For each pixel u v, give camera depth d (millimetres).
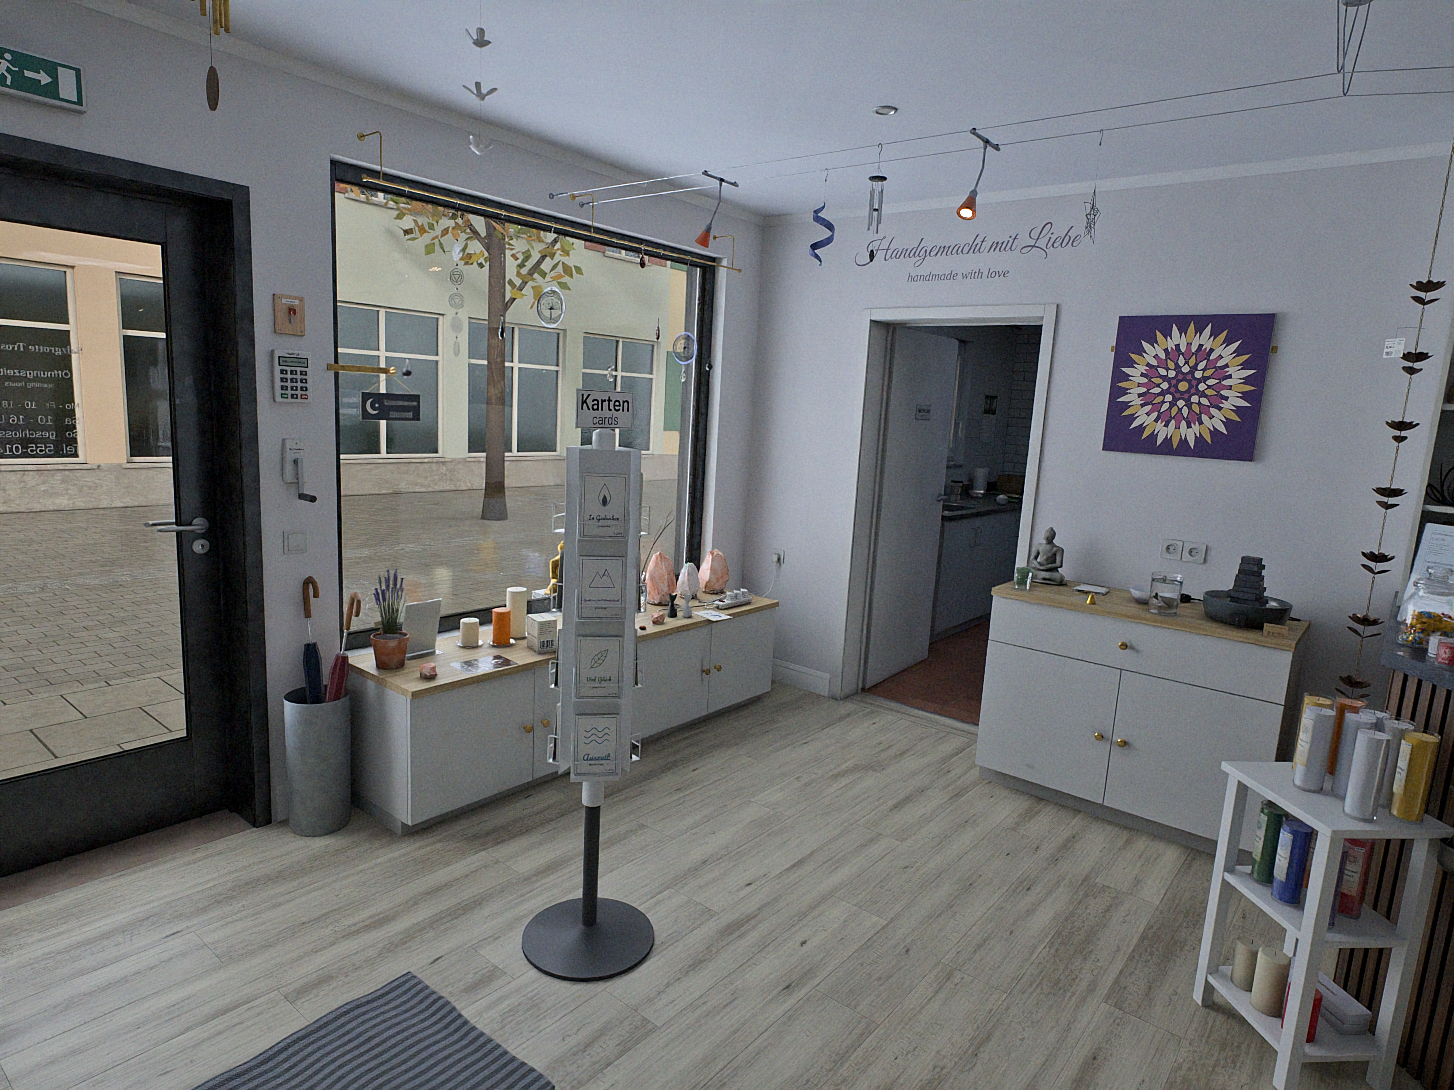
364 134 2935
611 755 2303
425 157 3116
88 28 2323
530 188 3481
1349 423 3125
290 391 2846
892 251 4201
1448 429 2947
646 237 4046
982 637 6129
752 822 3232
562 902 2635
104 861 2739
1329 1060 2048
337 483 3119
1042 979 2419
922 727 4307
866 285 4308
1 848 2599
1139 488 3594
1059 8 2097
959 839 3191
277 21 2432
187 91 2520
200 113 2553
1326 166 3093
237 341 2713
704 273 4497
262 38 2560
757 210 4470
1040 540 3877
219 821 3024
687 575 4363
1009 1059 2111
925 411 4924
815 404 4565
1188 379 3418
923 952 2510
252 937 2409
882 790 3566
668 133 3257
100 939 2365
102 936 2378
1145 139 3021
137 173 2444
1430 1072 2070
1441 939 2055
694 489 4688
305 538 2975
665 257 4239
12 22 2203
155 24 2431
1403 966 2016
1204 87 2532
